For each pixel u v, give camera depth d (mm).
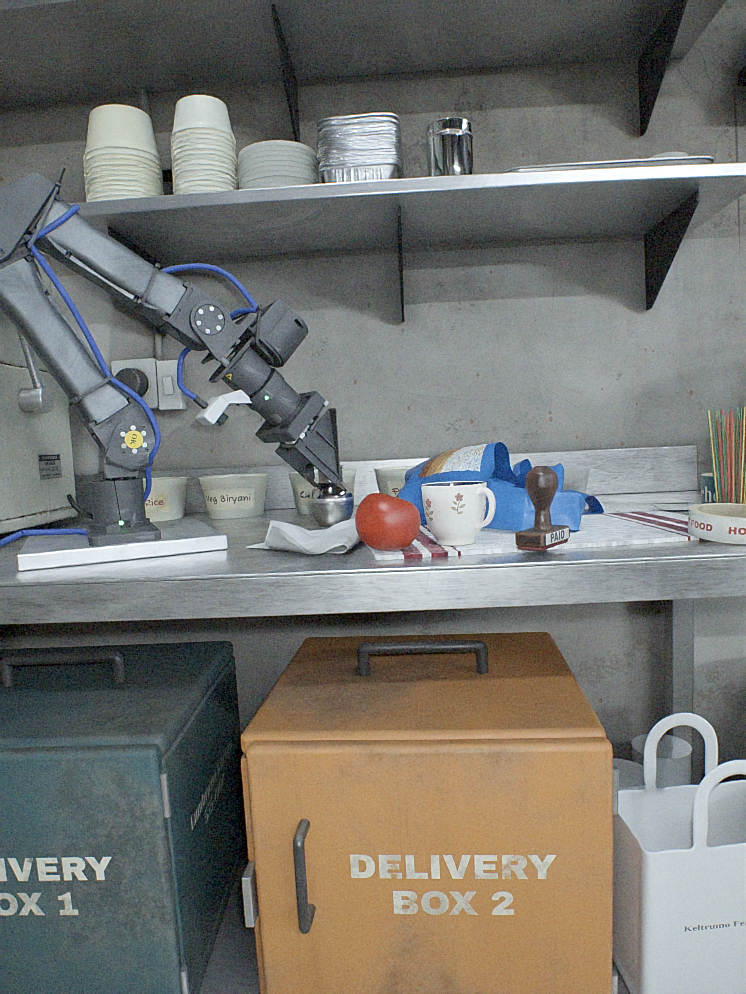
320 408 931
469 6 983
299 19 996
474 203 979
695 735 1250
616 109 1157
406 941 727
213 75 1138
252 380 867
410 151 1177
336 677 918
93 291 1219
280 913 738
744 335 1183
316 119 1178
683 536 681
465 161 946
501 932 717
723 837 873
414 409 1216
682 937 741
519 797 701
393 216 1021
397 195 933
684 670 1170
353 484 1141
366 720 771
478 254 1188
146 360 1190
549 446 1213
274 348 873
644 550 638
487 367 1205
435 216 1030
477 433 1216
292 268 1202
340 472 942
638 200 991
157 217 968
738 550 613
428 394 1213
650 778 863
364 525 659
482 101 1164
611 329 1191
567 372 1200
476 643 903
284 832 728
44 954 746
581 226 1111
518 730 727
